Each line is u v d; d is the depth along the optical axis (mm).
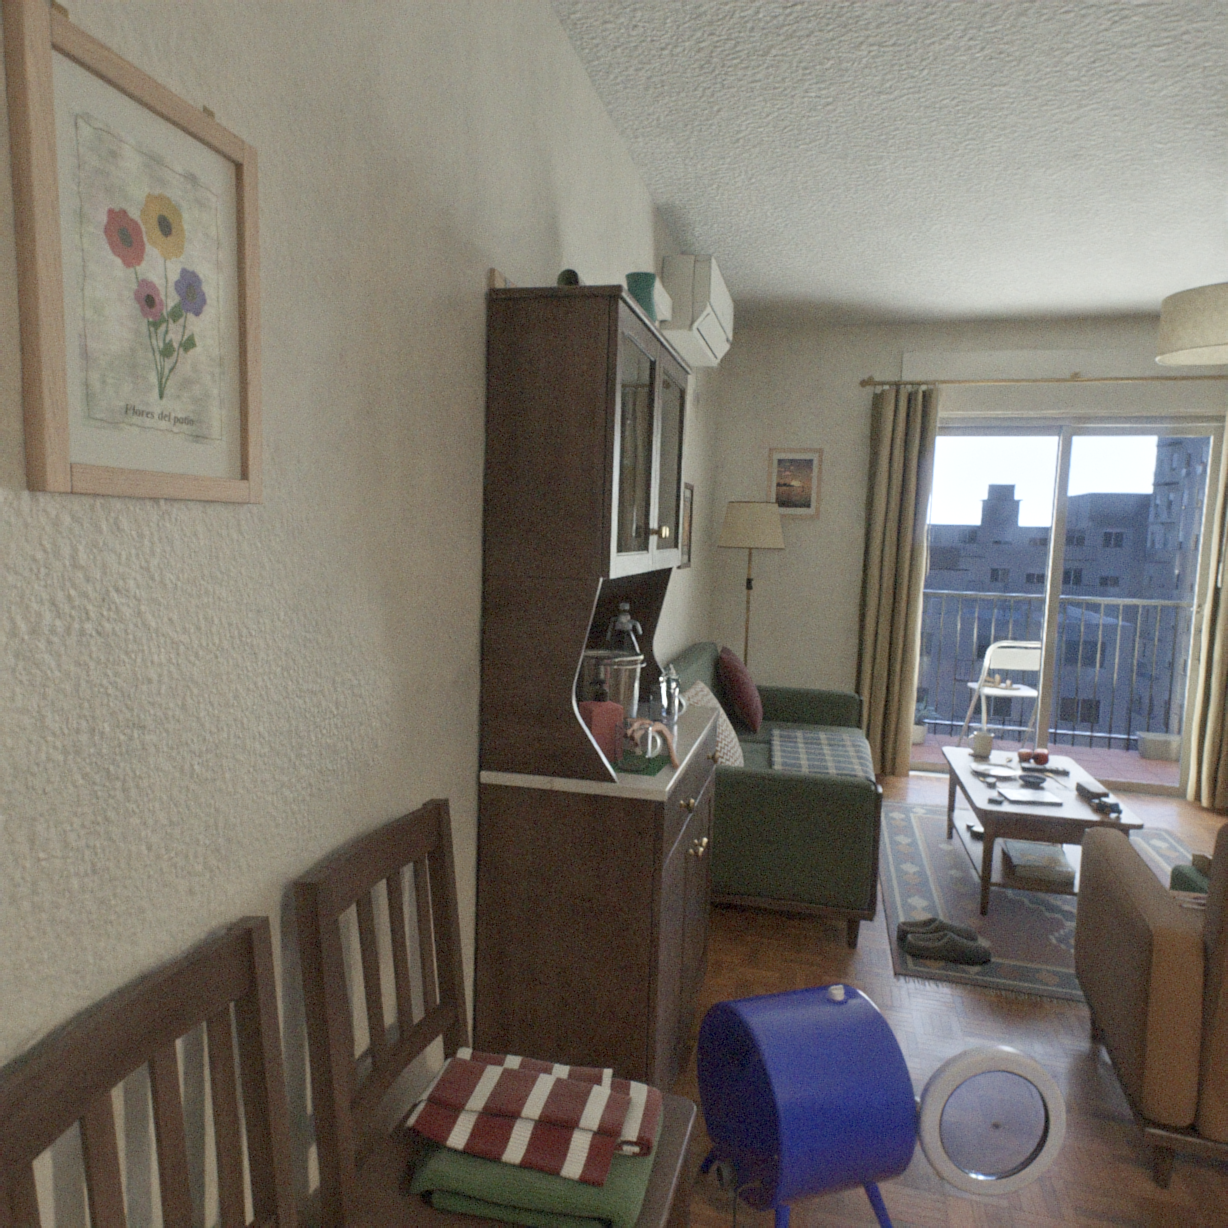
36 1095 808
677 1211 1528
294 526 1249
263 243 1155
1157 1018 1983
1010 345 5135
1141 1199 2014
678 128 2798
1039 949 3172
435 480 1679
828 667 5522
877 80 2482
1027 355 5094
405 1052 1465
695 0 2138
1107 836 2573
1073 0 2116
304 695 1295
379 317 1448
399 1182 1333
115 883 971
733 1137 1862
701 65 2425
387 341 1477
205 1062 1134
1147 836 4445
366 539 1442
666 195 3348
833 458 5411
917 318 5105
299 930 1237
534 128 2105
